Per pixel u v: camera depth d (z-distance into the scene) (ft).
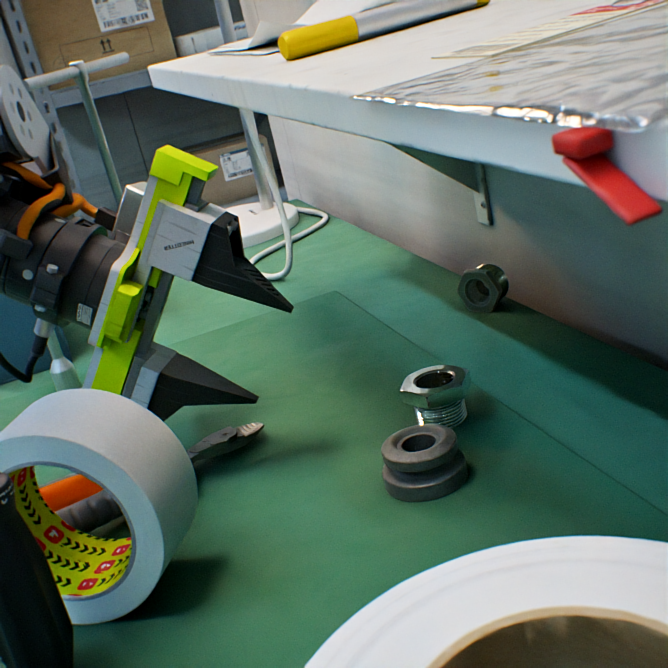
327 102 1.324
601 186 0.714
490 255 2.870
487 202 2.760
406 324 2.645
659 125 0.673
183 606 1.636
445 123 0.990
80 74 2.964
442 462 1.760
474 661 0.882
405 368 2.351
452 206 3.017
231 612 1.589
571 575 0.929
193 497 1.684
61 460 1.529
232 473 2.040
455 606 0.923
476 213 2.869
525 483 1.753
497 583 0.941
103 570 1.690
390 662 0.872
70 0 8.612
